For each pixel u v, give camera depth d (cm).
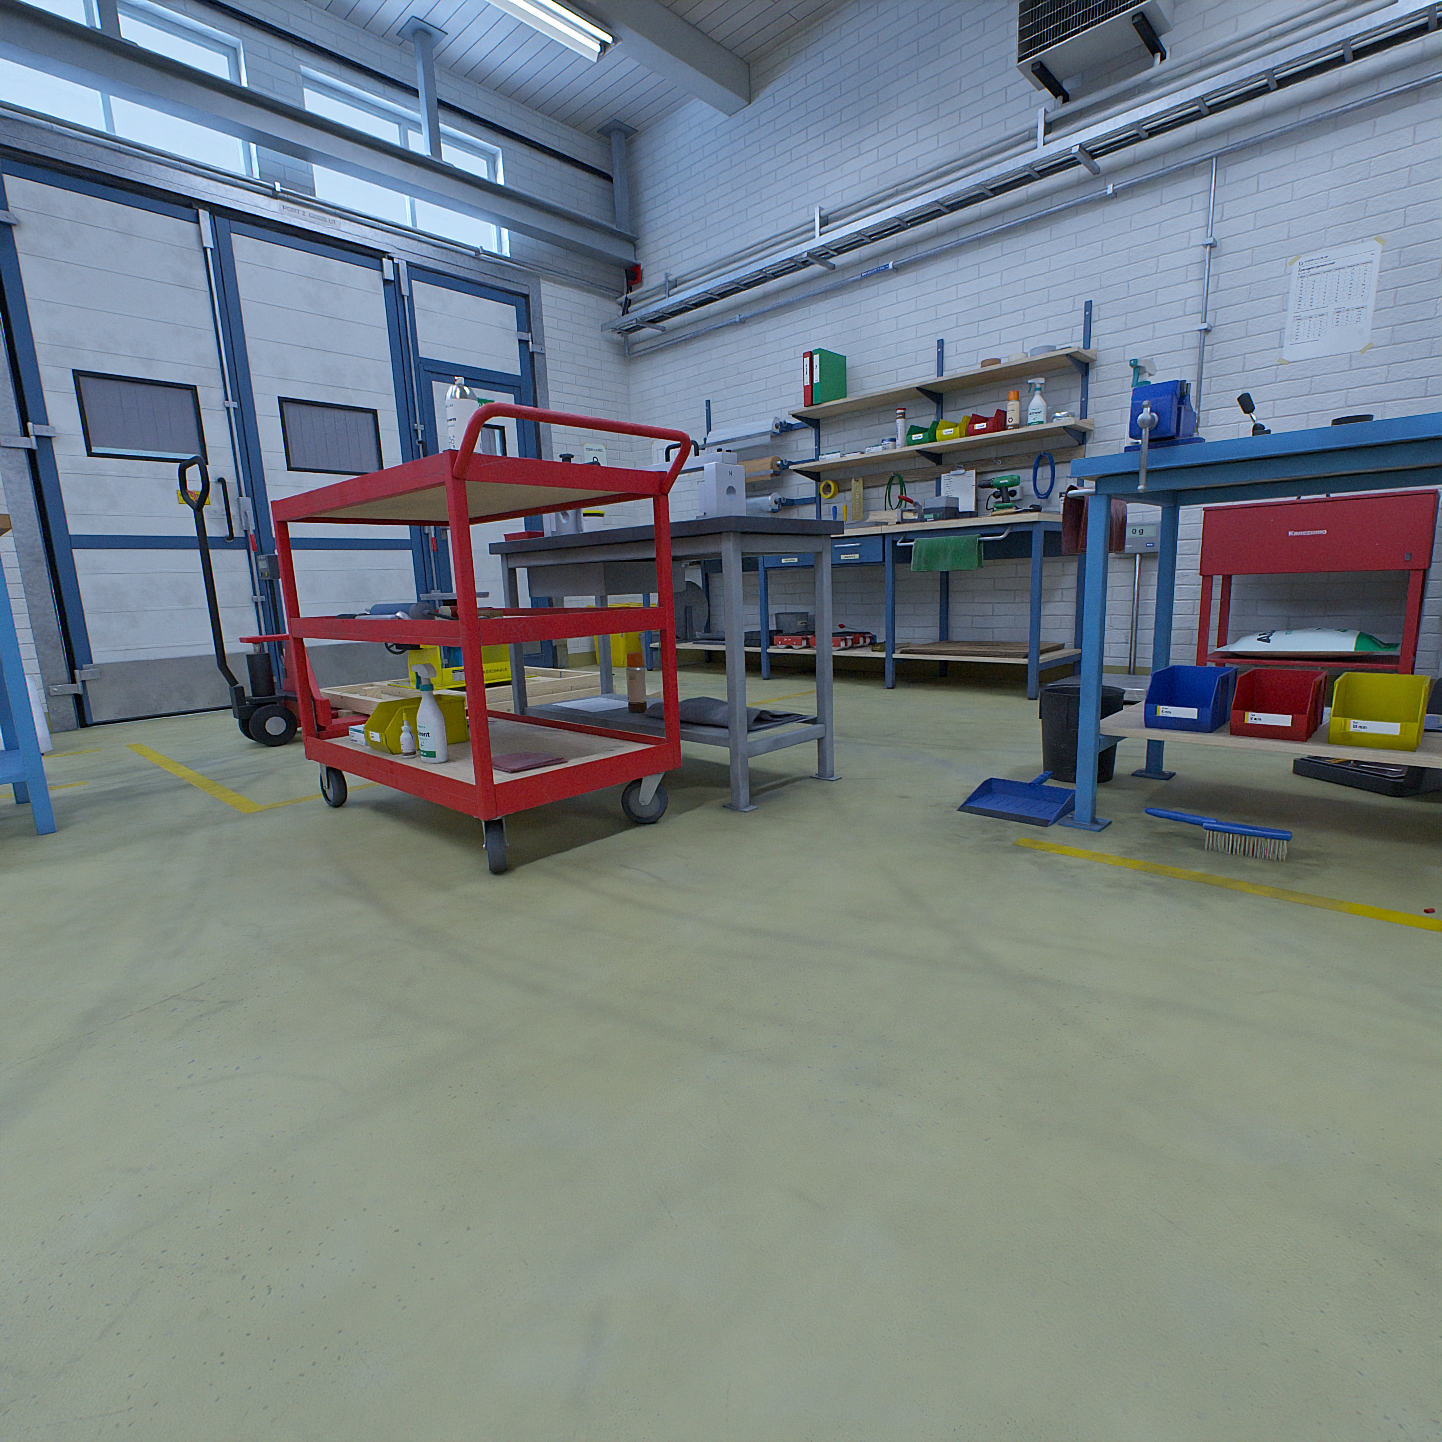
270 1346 66.8
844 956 131.6
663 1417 59.9
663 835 198.5
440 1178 85.2
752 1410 60.2
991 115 417.4
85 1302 71.7
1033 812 204.6
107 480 402.4
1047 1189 80.5
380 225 487.1
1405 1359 62.1
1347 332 333.6
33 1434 60.4
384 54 479.2
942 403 460.4
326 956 138.7
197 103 397.9
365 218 476.0
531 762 192.5
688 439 181.7
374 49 474.8
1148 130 359.3
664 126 572.0
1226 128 350.7
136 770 299.5
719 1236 76.3
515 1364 64.4
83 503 396.3
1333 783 222.1
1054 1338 64.9
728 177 540.3
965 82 423.8
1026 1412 59.3
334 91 469.1
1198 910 144.0
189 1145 91.8
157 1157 90.0
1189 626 391.7
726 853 183.6
